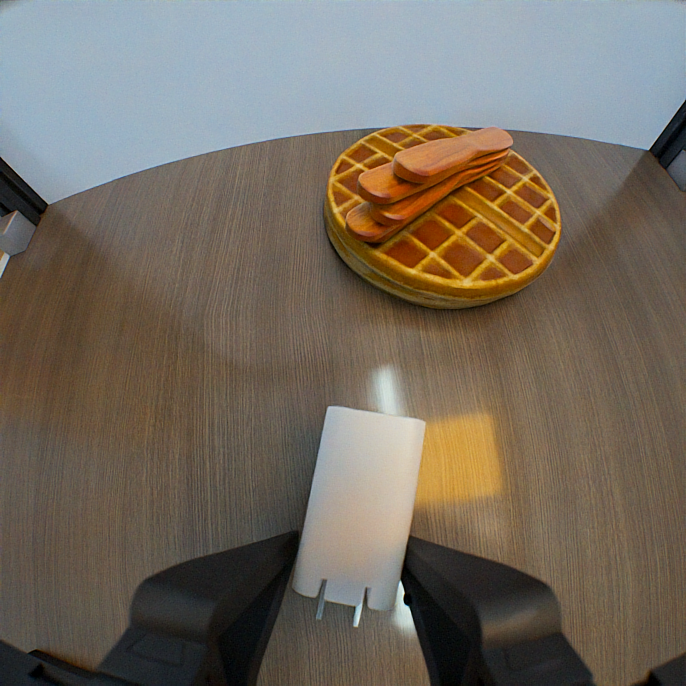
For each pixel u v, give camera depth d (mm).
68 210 291
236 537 159
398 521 97
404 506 99
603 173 256
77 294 237
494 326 198
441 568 71
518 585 53
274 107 259
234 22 178
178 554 155
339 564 93
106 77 192
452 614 57
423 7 175
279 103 256
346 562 93
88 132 236
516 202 194
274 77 230
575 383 179
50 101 192
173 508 166
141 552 155
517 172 205
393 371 192
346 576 91
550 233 183
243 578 64
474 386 184
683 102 205
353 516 99
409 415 181
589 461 159
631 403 169
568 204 239
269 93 244
